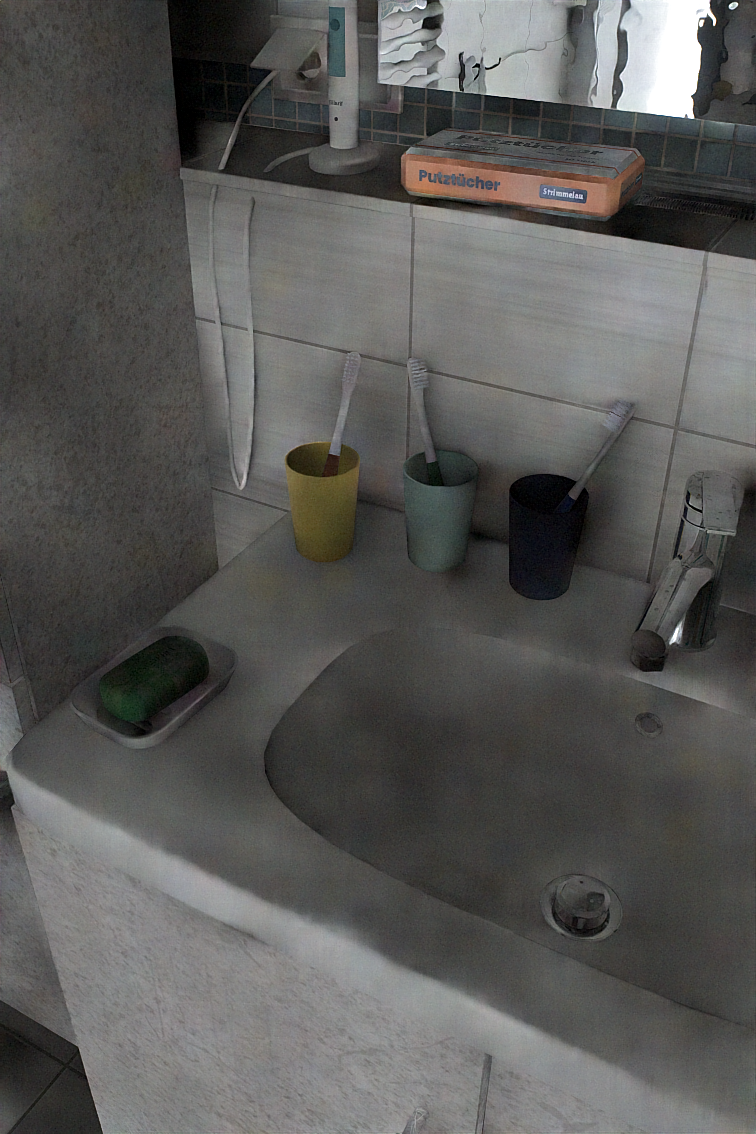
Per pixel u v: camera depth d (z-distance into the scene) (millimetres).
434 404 990
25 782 763
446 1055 676
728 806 863
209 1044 843
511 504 907
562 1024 605
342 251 956
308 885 686
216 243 1020
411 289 940
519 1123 675
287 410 1081
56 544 990
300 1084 800
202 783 759
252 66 1035
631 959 788
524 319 901
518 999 618
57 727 806
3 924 1293
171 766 773
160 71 933
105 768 771
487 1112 687
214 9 1093
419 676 939
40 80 819
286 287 1006
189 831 722
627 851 871
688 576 785
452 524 944
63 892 834
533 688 913
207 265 1039
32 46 803
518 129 1002
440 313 938
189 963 788
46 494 959
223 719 814
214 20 1100
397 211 904
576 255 850
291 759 842
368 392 1020
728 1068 583
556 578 927
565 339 892
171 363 1066
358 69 945
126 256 963
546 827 892
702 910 823
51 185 860
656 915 820
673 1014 610
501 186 868
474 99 1008
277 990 743
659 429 891
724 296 809
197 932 758
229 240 1011
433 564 971
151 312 1016
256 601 940
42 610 999
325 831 867
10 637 973
